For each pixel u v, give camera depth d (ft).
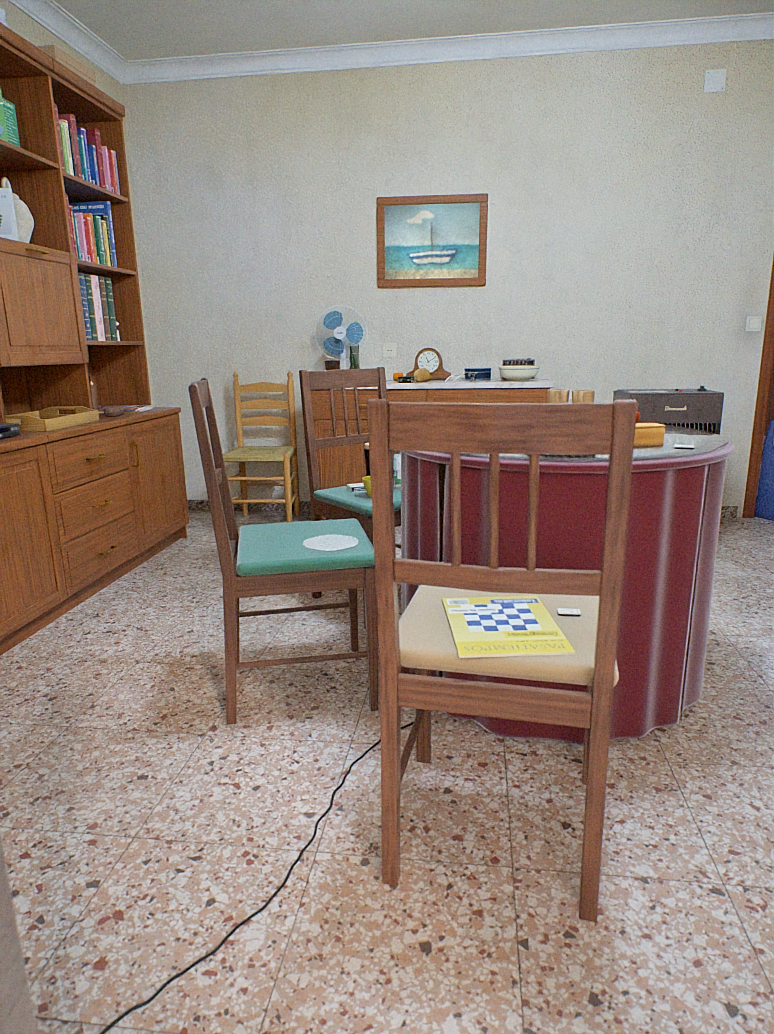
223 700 6.602
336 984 3.635
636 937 3.891
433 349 12.576
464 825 4.823
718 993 3.548
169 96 12.498
